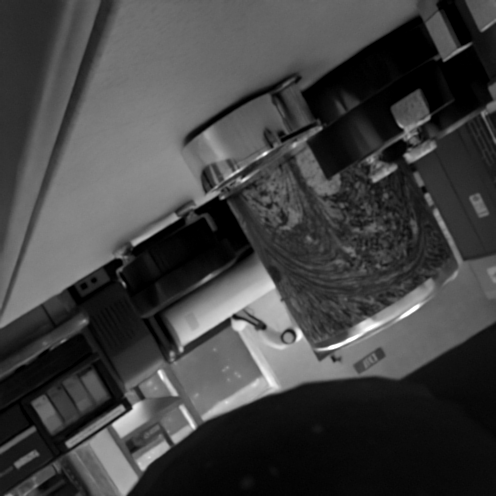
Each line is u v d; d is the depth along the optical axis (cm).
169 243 37.8
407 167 39.8
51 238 23.2
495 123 17.8
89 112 12.7
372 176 29.1
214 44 13.3
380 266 38.7
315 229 38.5
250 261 218.6
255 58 16.3
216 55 14.1
